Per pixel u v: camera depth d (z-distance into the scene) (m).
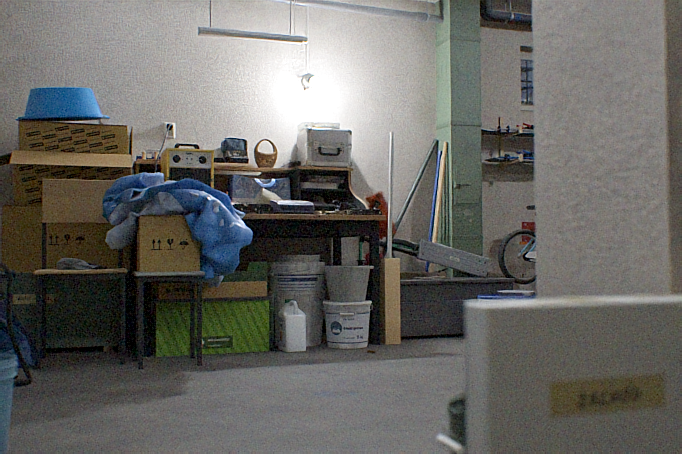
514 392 0.974
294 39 4.277
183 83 4.576
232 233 3.385
